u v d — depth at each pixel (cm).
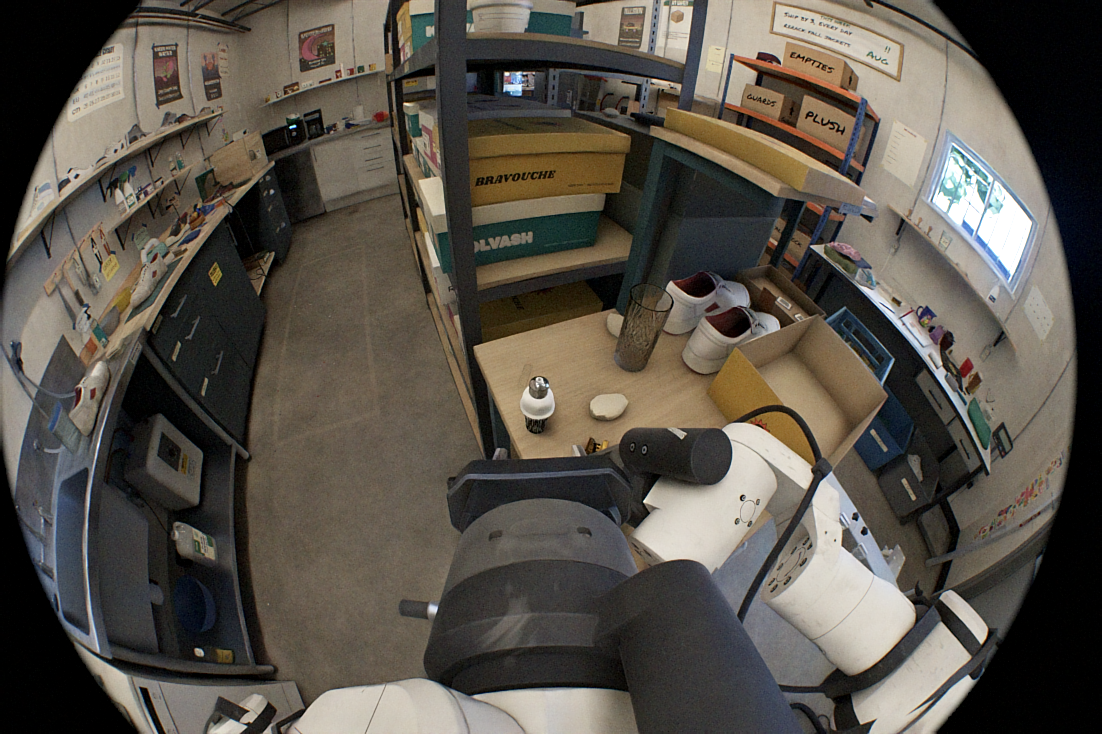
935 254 92.5
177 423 91.9
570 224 64.8
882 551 91.3
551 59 33.8
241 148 148.3
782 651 77.7
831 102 116.7
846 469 132.6
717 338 53.0
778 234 187.8
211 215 121.5
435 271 90.1
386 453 136.6
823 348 57.5
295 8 132.9
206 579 69.1
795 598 13.2
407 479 129.7
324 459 131.1
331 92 242.1
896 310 112.8
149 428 70.7
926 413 120.2
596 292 107.8
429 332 186.2
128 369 49.4
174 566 65.7
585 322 68.0
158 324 70.2
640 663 5.6
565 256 67.8
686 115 37.8
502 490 18.4
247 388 140.0
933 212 82.8
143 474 59.9
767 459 18.6
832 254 131.4
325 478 125.3
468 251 53.4
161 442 73.2
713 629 5.5
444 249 58.0
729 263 82.8
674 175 57.0
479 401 85.4
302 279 222.4
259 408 144.4
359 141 267.7
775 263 82.9
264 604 82.6
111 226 53.5
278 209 221.9
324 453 133.0
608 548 11.5
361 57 226.1
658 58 37.0
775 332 51.9
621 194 79.2
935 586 64.0
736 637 5.1
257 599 83.0
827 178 28.2
